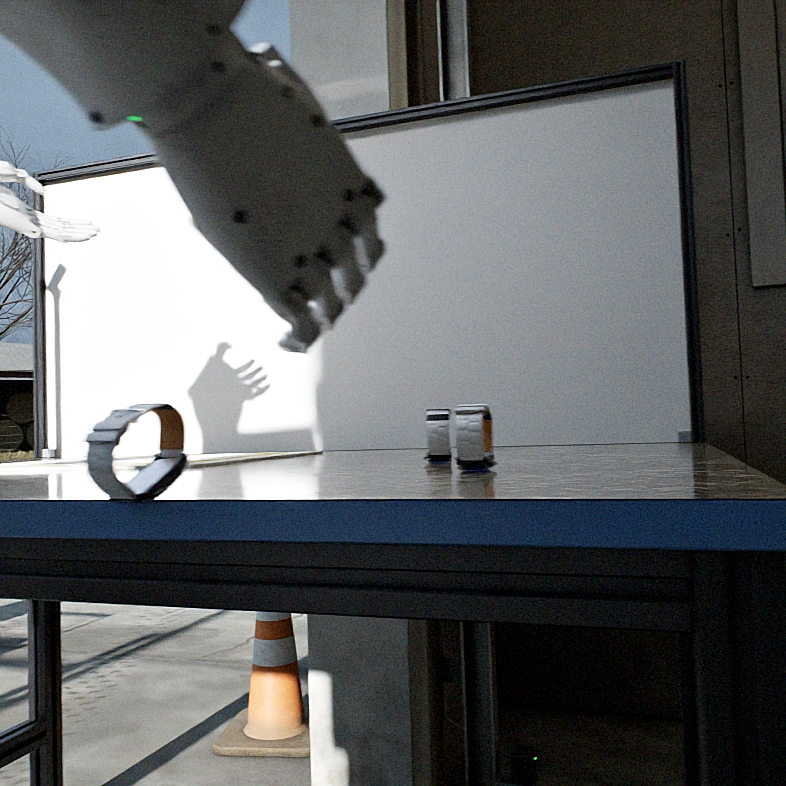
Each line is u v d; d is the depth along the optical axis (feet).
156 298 5.102
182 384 5.018
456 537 1.444
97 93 0.887
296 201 1.075
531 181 4.322
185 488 1.956
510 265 4.346
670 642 6.556
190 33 0.845
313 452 4.098
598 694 6.737
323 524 1.532
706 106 6.587
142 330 5.130
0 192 3.223
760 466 6.367
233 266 1.077
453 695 5.765
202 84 0.917
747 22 6.448
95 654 9.127
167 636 9.823
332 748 4.991
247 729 6.430
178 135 0.953
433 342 4.478
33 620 5.124
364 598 1.534
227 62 0.930
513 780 4.722
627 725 6.489
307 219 1.097
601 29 6.897
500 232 4.370
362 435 4.603
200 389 4.973
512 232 4.348
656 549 1.360
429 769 4.777
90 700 7.549
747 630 1.340
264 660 6.391
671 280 4.067
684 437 3.965
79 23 0.805
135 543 1.712
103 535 1.700
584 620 1.396
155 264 5.113
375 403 4.582
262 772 5.835
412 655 4.835
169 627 10.273
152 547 1.697
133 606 11.600
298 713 6.434
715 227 6.535
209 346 4.961
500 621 1.445
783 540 1.266
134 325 5.152
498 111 4.395
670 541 1.322
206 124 0.964
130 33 0.817
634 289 4.126
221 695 7.564
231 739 6.300
